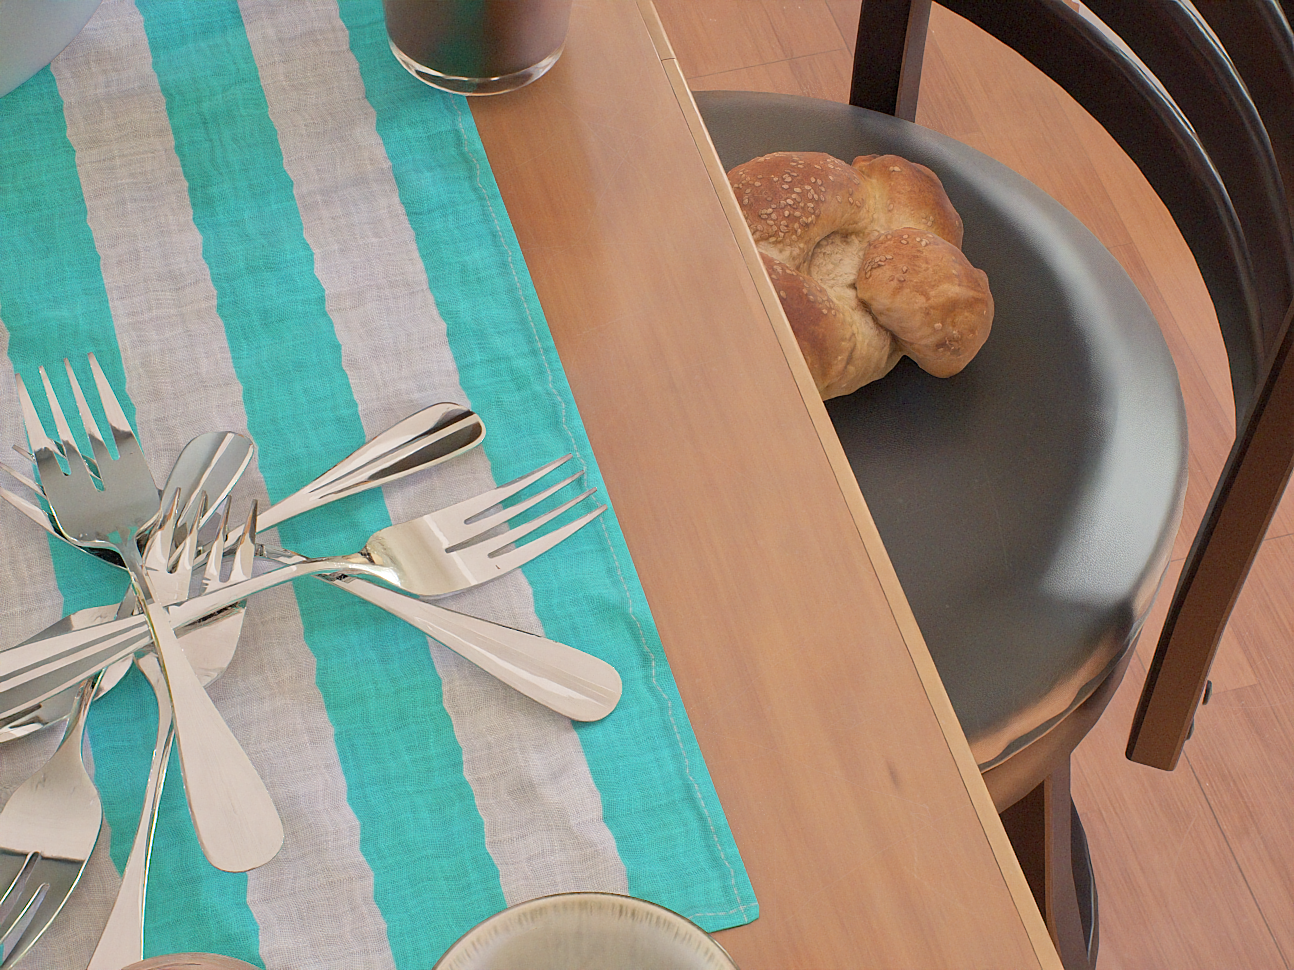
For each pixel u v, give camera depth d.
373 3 1.055
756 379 0.947
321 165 1.005
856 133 1.428
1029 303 1.357
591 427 0.935
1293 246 1.240
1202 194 1.330
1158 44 1.339
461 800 0.849
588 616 0.889
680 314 0.964
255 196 0.997
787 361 0.952
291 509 0.899
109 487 0.903
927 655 0.881
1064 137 2.331
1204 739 1.982
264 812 0.815
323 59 1.037
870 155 1.356
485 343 0.956
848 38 2.401
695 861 0.836
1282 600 2.052
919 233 1.295
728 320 0.963
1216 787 1.958
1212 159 1.315
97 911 0.827
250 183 1.000
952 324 1.280
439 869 0.835
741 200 1.295
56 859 0.831
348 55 1.038
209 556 0.876
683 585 0.897
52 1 1.005
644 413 0.939
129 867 0.830
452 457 0.921
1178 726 1.320
